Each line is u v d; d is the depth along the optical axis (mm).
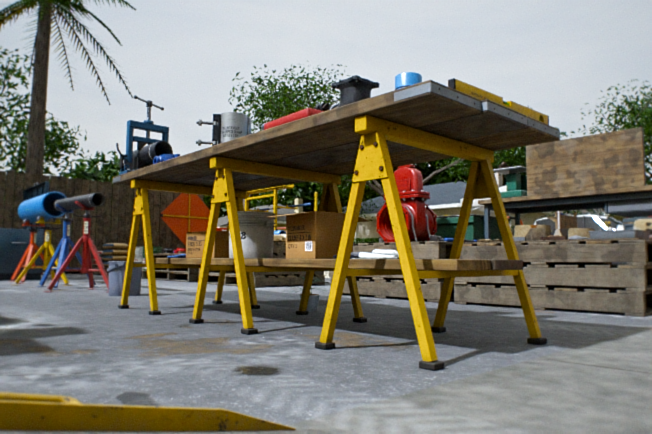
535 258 3214
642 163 3756
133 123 3120
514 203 4549
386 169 1596
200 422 750
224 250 2850
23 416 596
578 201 4135
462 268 1569
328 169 2608
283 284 5816
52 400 660
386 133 1673
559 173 4220
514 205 4548
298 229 2264
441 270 1594
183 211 10384
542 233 3330
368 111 1590
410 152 2181
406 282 1512
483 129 1785
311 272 2830
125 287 3069
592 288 3062
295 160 2378
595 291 2938
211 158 2304
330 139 1959
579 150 4108
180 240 11087
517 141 1957
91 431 647
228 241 2871
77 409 637
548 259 3153
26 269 5483
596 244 2950
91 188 9889
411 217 4582
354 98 2433
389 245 4110
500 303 3380
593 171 4018
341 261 1718
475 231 4845
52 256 5601
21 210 6115
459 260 1561
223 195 2286
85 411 644
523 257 3273
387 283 4101
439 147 1867
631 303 2790
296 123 1848
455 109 1553
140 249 8165
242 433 781
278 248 5804
